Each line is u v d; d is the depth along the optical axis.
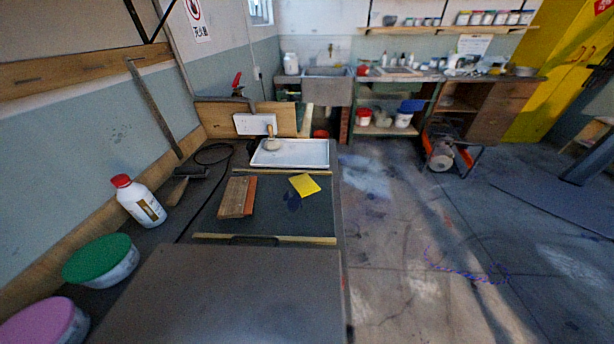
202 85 0.871
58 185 0.401
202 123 0.842
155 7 0.580
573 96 2.136
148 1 0.595
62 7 0.401
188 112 0.783
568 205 1.647
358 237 1.433
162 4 0.646
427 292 1.142
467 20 1.994
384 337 0.982
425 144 2.103
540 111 2.255
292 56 2.012
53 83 0.374
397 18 2.117
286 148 0.813
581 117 2.253
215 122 0.836
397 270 1.243
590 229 1.459
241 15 1.264
